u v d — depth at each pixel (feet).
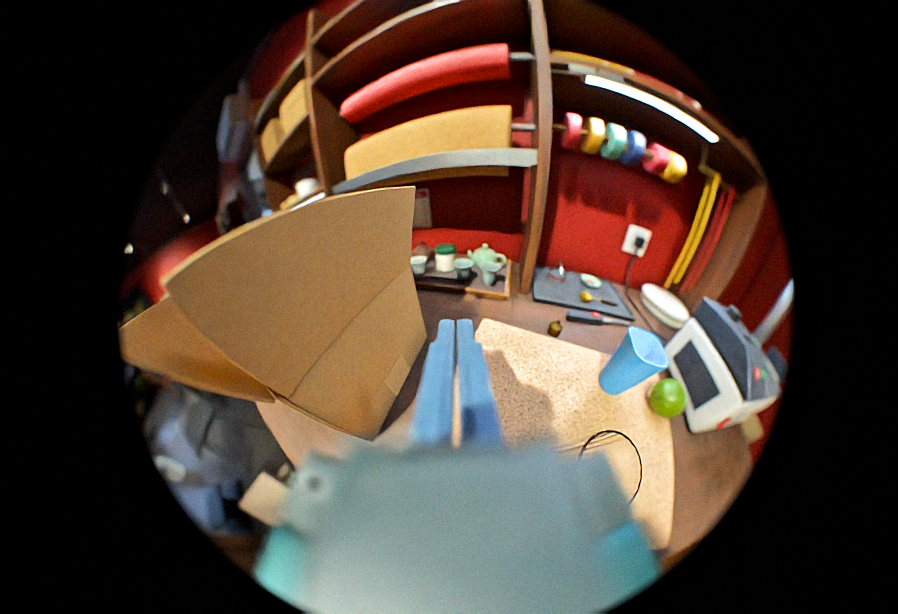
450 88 0.759
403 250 0.560
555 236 1.444
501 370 0.782
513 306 1.182
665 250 0.921
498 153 0.776
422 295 1.344
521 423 0.571
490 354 0.862
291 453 0.399
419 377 0.785
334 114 0.797
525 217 1.443
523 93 0.657
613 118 0.485
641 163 0.616
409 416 0.630
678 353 0.486
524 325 1.027
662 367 0.330
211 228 4.666
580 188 1.056
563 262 1.575
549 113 0.460
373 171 1.060
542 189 0.776
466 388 0.211
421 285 1.407
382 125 1.118
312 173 1.675
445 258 1.467
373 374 0.531
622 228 1.077
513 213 1.461
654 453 0.280
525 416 0.592
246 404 2.442
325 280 0.275
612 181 0.872
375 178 1.101
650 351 0.457
